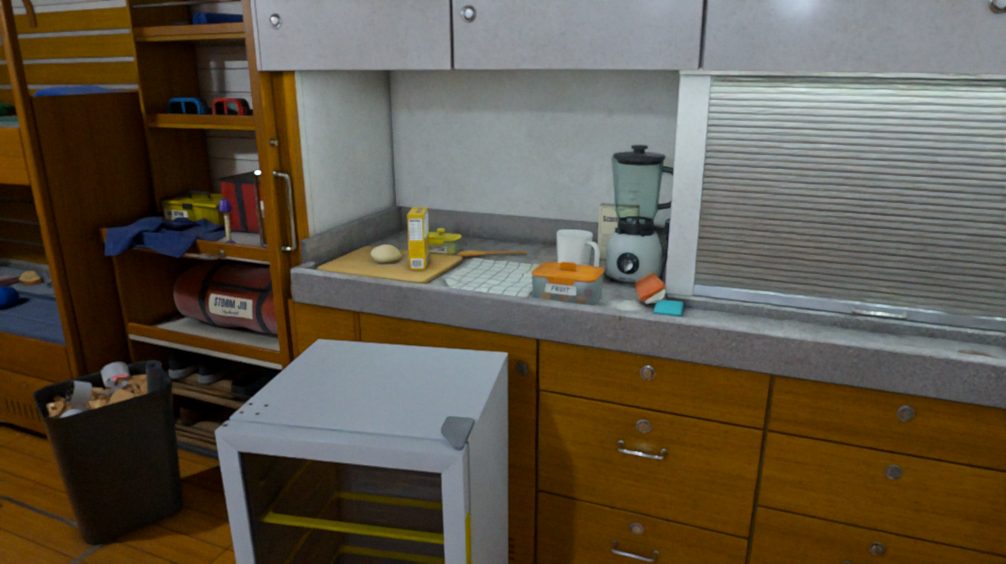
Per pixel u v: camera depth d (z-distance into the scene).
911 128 1.427
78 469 2.099
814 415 1.505
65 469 2.092
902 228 1.489
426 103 2.340
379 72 2.309
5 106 3.251
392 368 1.524
